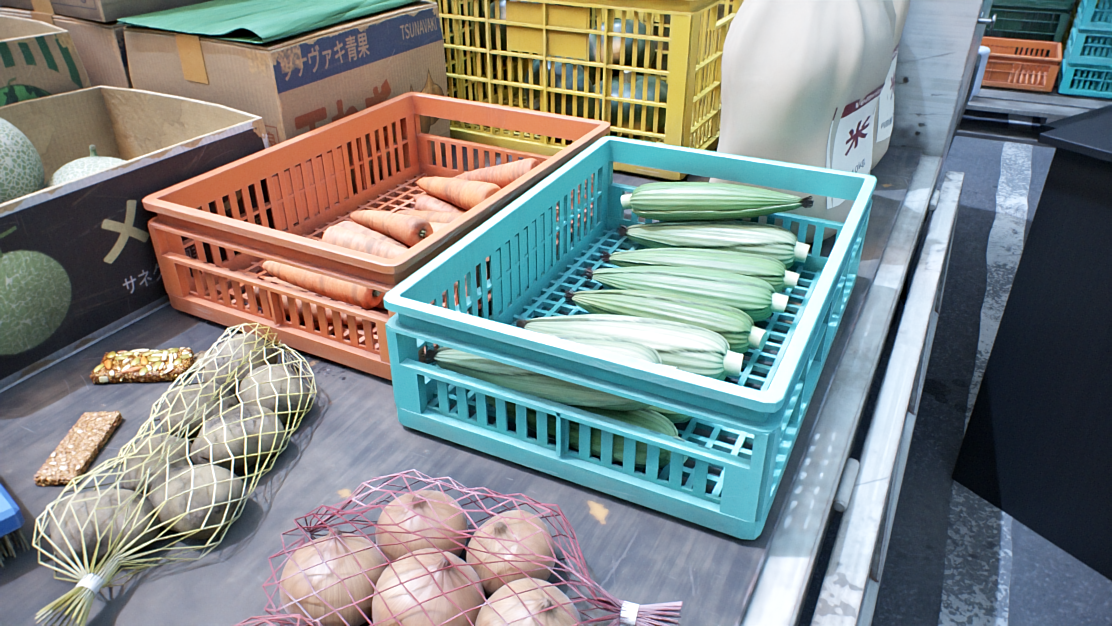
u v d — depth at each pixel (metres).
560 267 1.077
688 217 1.077
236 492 0.693
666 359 0.823
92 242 0.923
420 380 0.778
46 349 0.906
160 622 0.622
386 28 1.290
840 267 0.811
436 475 0.760
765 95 1.053
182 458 0.677
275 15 1.240
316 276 0.963
